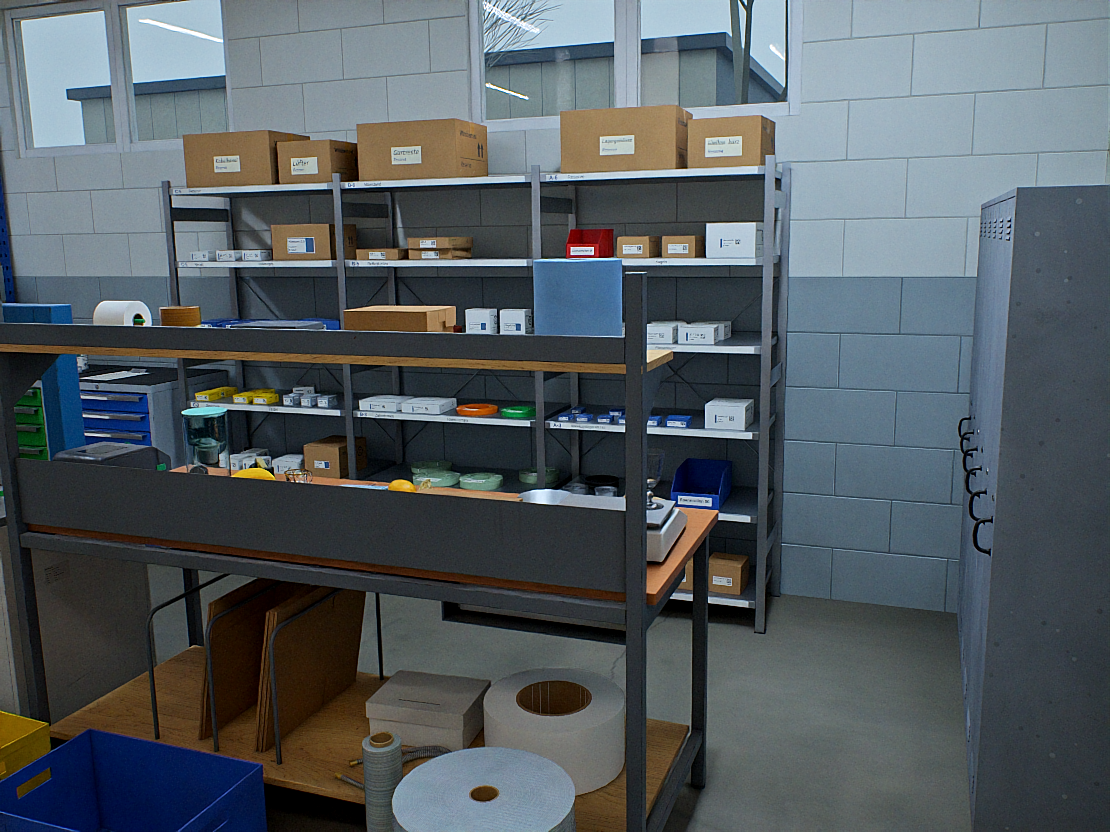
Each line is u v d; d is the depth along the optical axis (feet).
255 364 18.130
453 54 15.726
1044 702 8.400
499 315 16.236
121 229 18.677
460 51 15.676
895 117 13.618
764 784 10.078
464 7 15.525
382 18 16.048
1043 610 8.273
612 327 7.453
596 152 13.623
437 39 15.777
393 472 16.459
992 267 10.232
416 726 9.459
